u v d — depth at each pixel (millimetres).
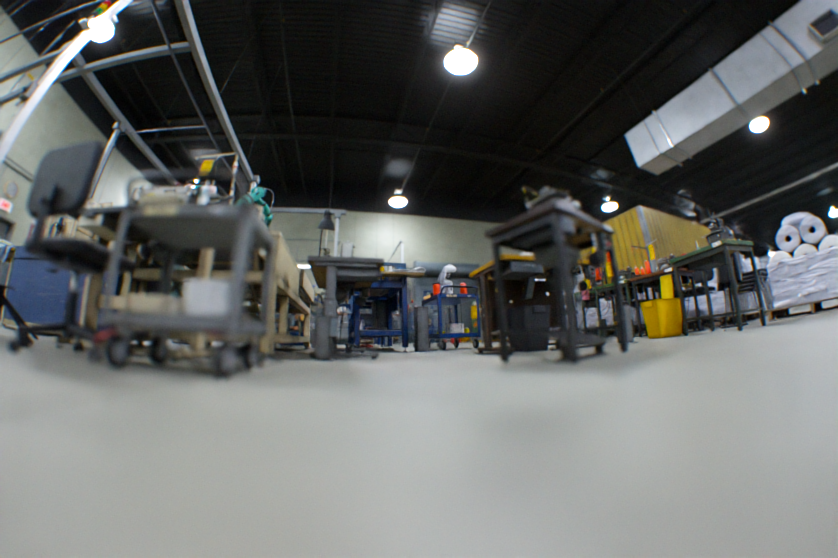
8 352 445
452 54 4225
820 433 83
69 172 664
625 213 5124
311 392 653
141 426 271
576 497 161
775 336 707
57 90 2828
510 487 195
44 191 627
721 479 114
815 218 1134
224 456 240
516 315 2229
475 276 2485
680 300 2009
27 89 516
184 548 92
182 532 106
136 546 77
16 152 2375
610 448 236
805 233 1263
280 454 267
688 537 76
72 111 3553
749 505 72
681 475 144
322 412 467
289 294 2291
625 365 820
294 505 169
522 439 307
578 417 363
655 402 359
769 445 119
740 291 2220
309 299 3820
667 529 92
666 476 151
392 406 525
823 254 1074
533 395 554
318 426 383
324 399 578
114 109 2463
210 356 1471
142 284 1604
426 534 140
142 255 1196
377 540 133
